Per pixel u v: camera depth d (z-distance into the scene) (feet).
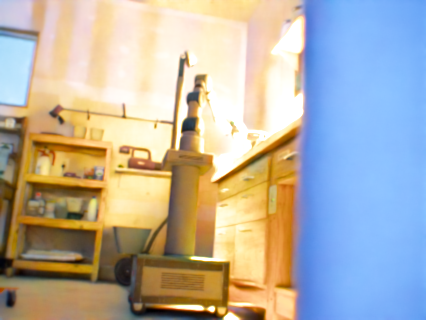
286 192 6.711
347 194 1.418
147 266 7.384
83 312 7.186
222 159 10.269
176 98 9.441
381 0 1.435
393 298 1.223
